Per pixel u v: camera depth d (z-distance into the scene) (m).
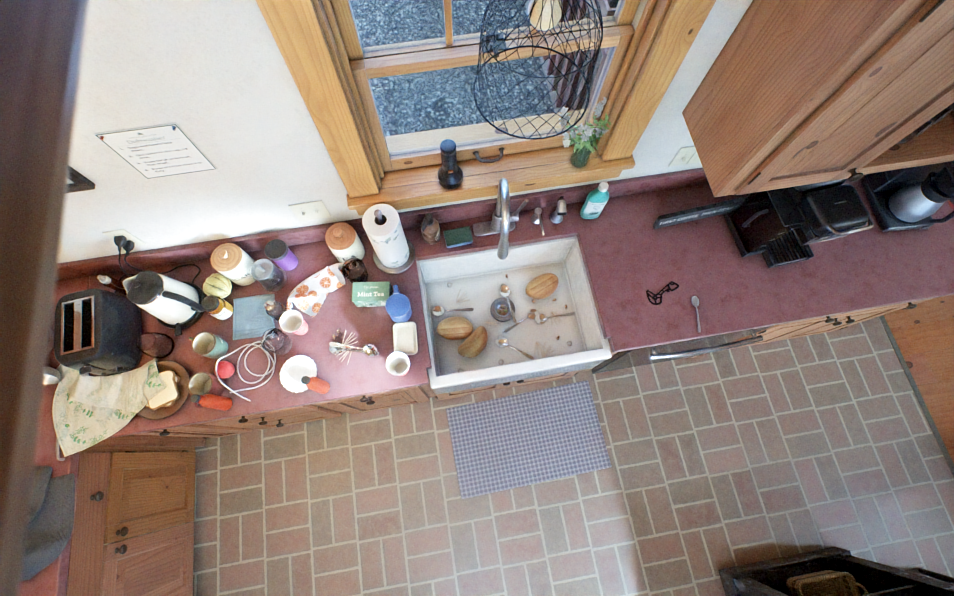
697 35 1.169
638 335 1.700
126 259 1.697
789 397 2.529
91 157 1.213
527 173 1.597
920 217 1.757
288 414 1.958
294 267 1.766
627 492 2.373
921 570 2.248
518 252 1.899
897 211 1.792
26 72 0.103
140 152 1.221
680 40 1.148
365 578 2.246
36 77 0.106
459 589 2.232
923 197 1.707
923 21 0.788
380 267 1.774
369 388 1.636
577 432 2.461
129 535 1.790
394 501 2.356
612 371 2.571
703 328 1.709
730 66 1.205
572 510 2.345
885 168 1.374
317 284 1.751
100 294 1.547
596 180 1.776
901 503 2.360
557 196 1.800
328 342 1.688
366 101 1.273
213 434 2.216
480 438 2.450
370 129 1.382
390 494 2.367
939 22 0.796
